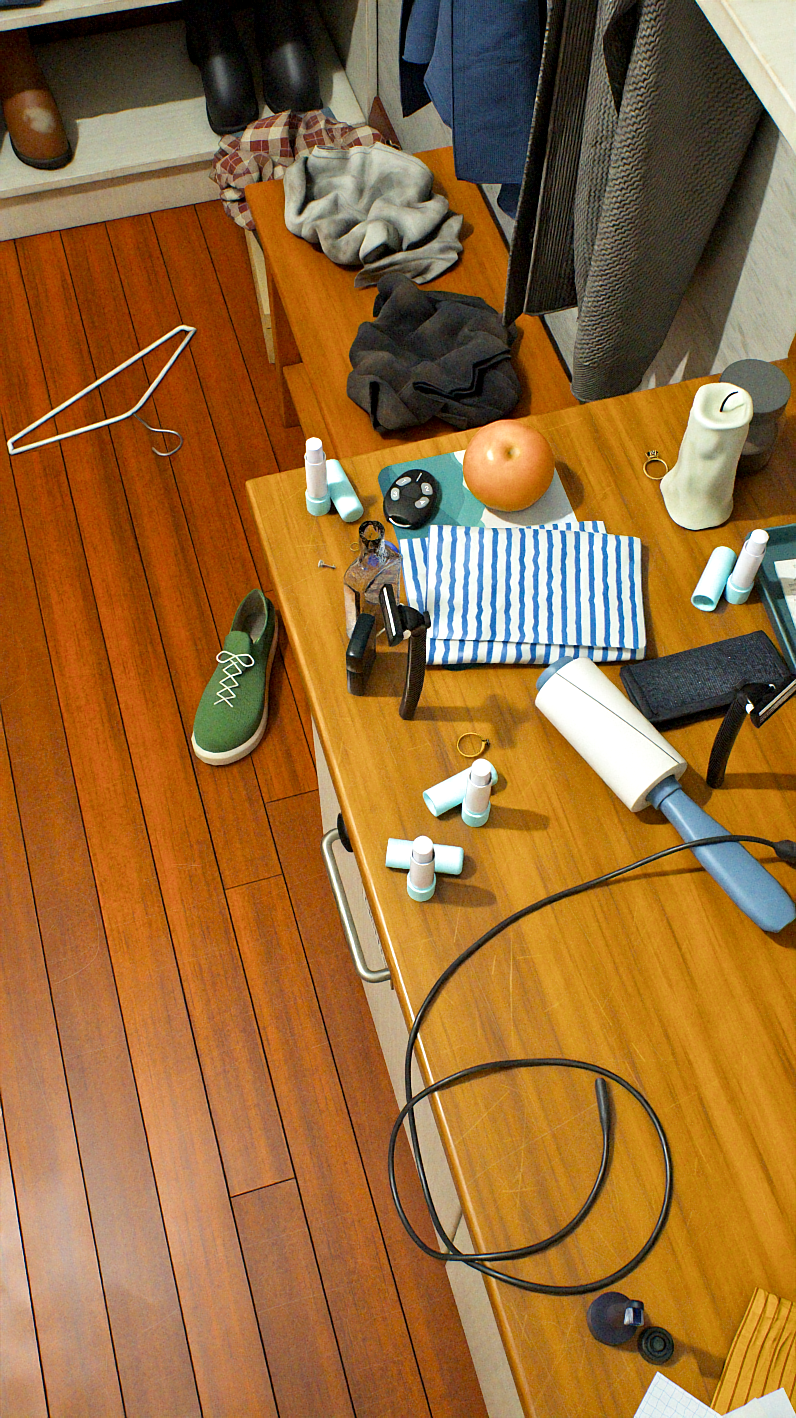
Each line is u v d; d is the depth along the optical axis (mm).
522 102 1333
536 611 991
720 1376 763
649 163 1070
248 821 1864
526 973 876
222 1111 1673
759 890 871
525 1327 774
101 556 2078
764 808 936
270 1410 1513
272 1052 1709
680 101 1052
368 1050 1711
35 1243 1596
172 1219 1610
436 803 915
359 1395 1521
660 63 991
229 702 1862
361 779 943
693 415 970
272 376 2260
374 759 951
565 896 902
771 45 695
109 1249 1593
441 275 1753
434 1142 1252
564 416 1106
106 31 2506
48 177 2315
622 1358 767
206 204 2460
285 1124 1666
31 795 1879
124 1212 1614
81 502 2128
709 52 1039
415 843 837
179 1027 1723
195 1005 1737
